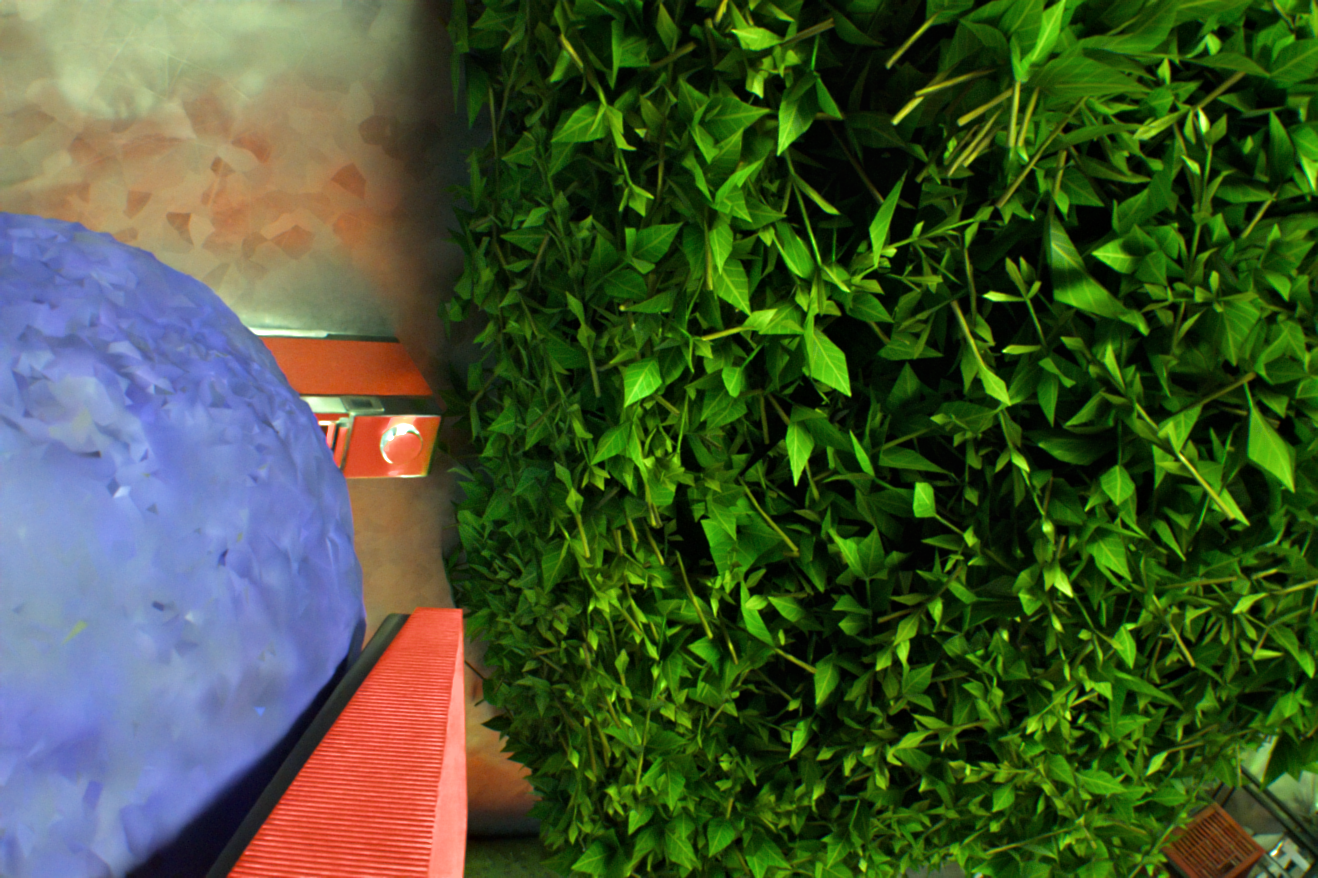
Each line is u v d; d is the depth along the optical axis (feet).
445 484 1.676
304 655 0.195
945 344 1.373
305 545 0.200
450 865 0.187
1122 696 1.483
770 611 1.472
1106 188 1.205
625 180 1.037
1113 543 1.190
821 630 1.441
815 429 1.242
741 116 0.936
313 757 0.170
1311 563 1.335
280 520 0.192
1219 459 1.271
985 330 1.200
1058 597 1.315
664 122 0.986
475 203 1.239
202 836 0.170
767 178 1.077
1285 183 1.086
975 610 1.349
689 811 1.613
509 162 1.204
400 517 1.672
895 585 1.390
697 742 1.581
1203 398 1.129
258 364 0.210
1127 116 1.180
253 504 0.185
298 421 0.208
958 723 1.466
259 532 0.186
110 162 1.159
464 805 0.232
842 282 1.104
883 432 1.300
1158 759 1.580
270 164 1.251
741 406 1.215
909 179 1.140
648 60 0.978
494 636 1.722
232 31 1.142
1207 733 1.575
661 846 1.630
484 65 1.260
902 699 1.449
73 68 1.079
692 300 1.110
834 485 1.477
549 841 1.833
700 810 1.603
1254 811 14.147
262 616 0.183
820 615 1.408
